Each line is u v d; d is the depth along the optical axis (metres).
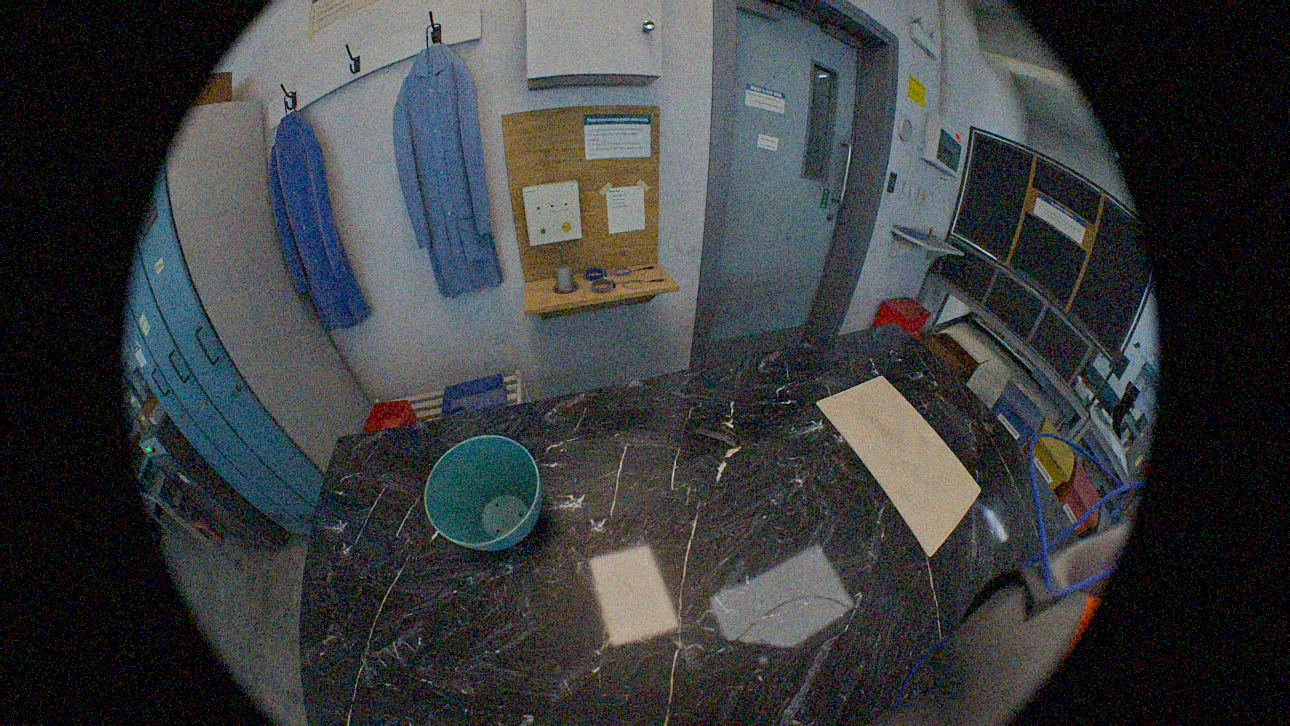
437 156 0.573
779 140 1.038
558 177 0.782
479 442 0.447
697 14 0.523
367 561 0.337
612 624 0.331
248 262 0.349
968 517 0.360
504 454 0.467
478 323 1.007
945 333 1.894
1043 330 0.769
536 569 0.391
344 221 0.606
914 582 0.305
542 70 0.488
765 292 1.566
